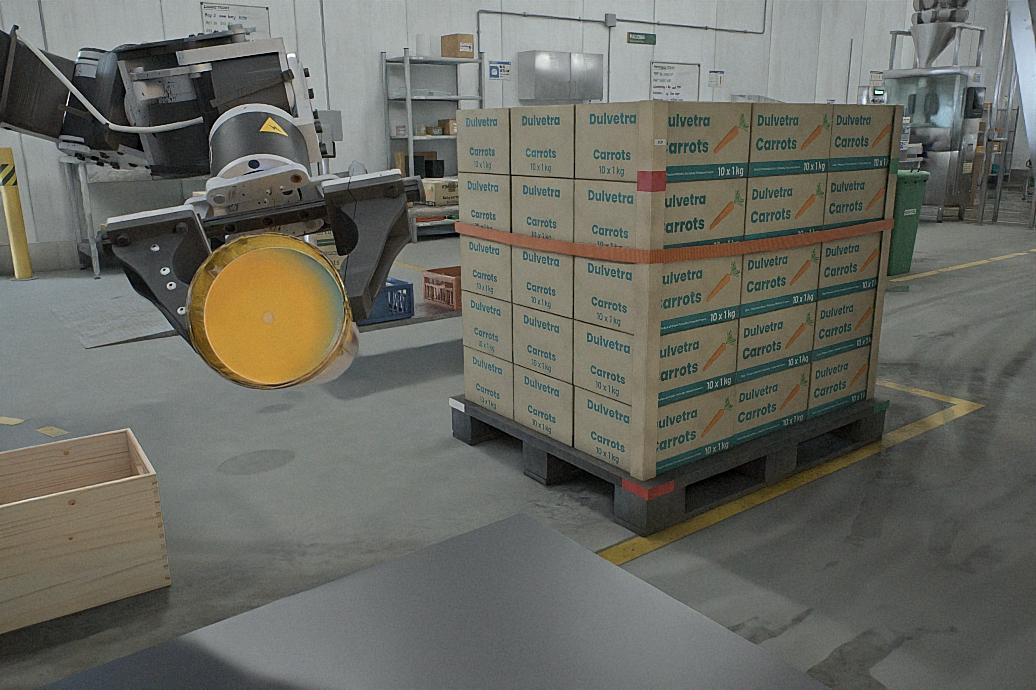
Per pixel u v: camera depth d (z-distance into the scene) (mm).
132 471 2245
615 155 2124
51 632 1835
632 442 2237
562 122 2269
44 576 1852
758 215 2314
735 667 439
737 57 11201
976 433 2960
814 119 2382
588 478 2614
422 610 495
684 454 2323
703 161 2135
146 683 432
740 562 2099
